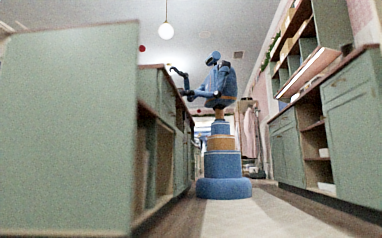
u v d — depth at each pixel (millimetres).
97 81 832
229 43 4157
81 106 816
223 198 1862
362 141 1087
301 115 1947
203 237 924
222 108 2270
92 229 711
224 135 2138
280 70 2708
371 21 1445
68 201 741
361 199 1104
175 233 993
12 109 850
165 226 1108
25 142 811
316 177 1819
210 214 1340
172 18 3417
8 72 892
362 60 1054
